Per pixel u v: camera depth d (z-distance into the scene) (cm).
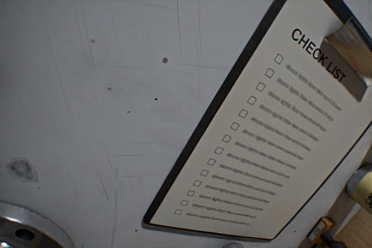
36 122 14.5
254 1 15.3
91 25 12.9
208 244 28.1
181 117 18.1
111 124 16.5
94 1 12.3
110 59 14.3
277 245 34.3
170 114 17.6
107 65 14.4
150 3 13.4
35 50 12.4
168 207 22.0
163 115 17.5
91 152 17.0
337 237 40.5
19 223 15.8
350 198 34.8
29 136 14.8
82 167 17.4
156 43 14.7
